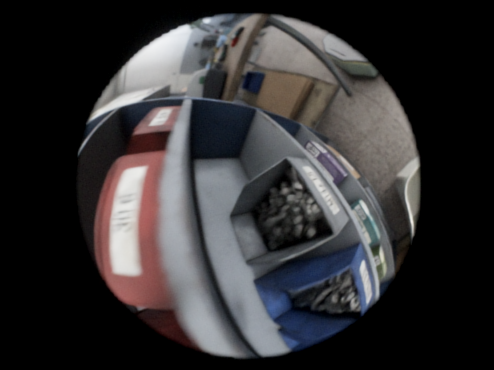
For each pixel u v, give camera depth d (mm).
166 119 150
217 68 293
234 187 417
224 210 346
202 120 323
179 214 70
